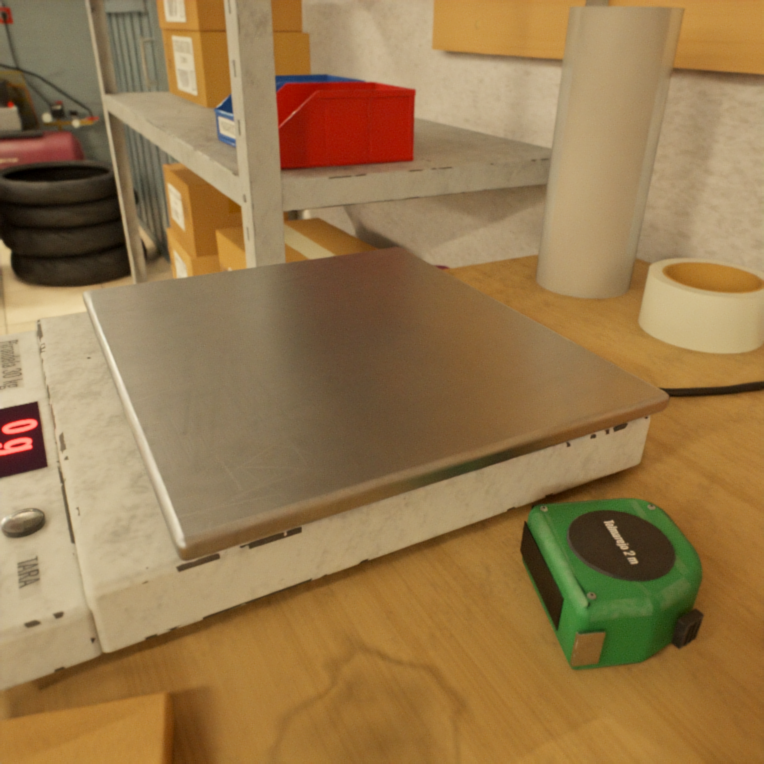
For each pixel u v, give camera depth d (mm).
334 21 1372
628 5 719
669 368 529
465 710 262
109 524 289
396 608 307
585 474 373
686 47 670
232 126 813
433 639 292
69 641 259
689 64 671
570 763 244
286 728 254
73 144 4161
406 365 396
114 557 271
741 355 552
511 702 266
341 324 449
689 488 391
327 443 322
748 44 615
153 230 3594
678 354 552
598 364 402
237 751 246
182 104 1237
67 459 331
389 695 268
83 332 465
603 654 273
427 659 283
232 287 507
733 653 288
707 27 646
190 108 1183
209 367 390
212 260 1363
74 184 2912
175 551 275
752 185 665
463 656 285
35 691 267
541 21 835
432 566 332
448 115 1091
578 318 617
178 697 265
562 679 275
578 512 314
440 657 284
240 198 682
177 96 1364
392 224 1336
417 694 268
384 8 1194
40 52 4159
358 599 312
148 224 3736
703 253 729
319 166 720
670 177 746
